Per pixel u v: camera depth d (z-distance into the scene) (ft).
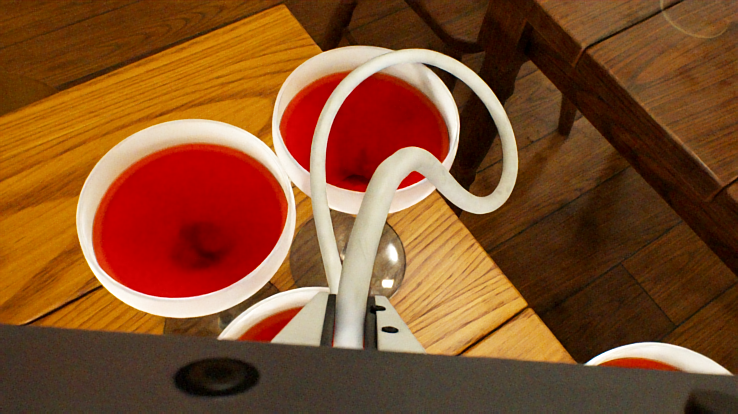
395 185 0.518
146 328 1.394
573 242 4.405
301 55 1.820
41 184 1.542
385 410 0.194
